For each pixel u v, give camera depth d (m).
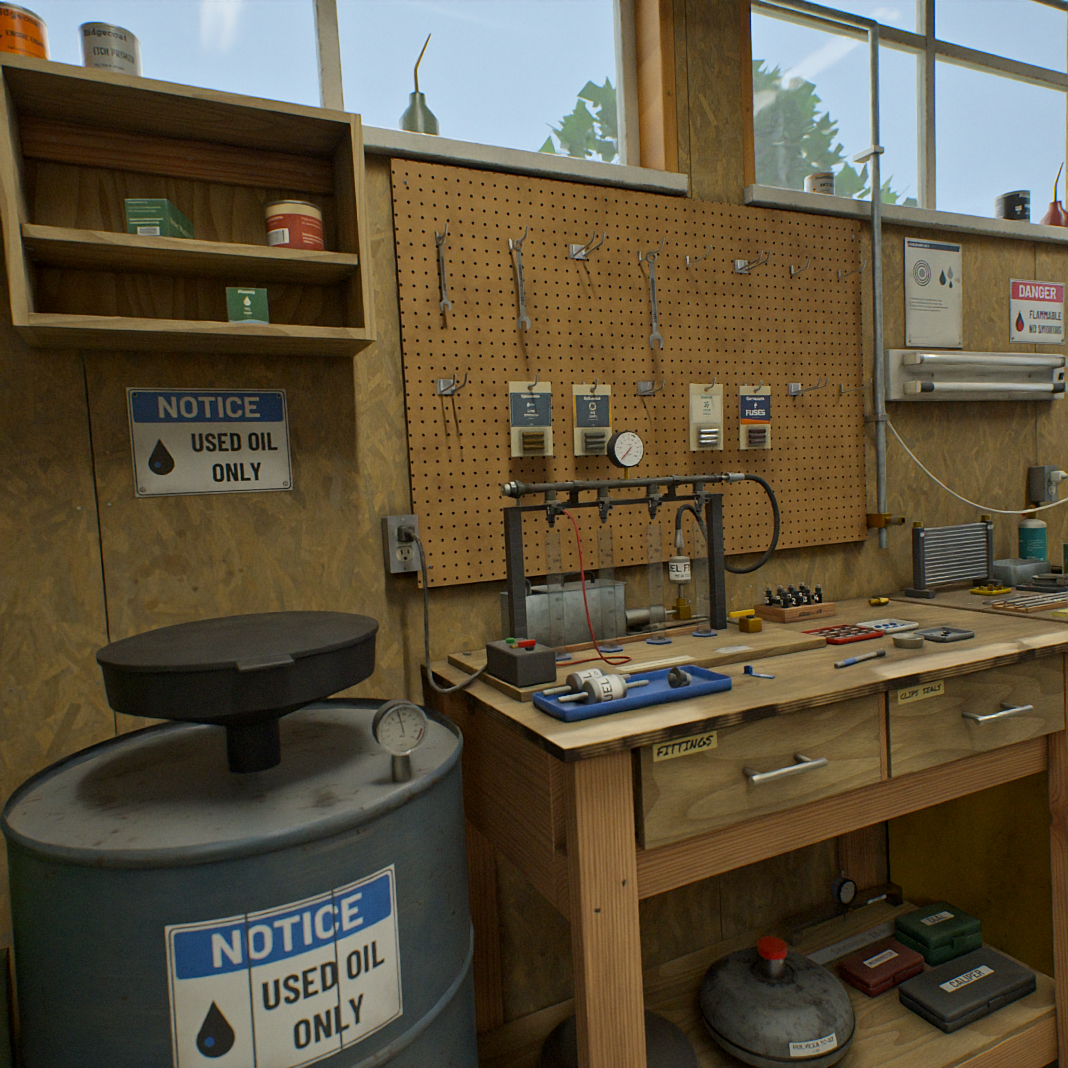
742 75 1.840
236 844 0.832
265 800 0.982
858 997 1.631
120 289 1.292
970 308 2.213
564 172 1.613
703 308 1.786
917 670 1.299
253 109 1.225
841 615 1.817
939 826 1.961
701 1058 1.482
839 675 1.291
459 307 1.531
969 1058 1.472
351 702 1.389
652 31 1.762
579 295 1.646
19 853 0.891
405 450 1.514
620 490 1.704
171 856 0.821
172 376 1.334
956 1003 1.549
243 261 1.255
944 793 1.424
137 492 1.315
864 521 2.030
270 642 0.984
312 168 1.401
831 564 2.014
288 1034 0.862
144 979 0.834
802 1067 1.393
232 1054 0.844
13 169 1.098
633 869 1.090
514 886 1.645
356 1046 0.903
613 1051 1.084
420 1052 0.970
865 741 1.275
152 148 1.291
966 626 1.628
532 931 1.667
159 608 1.336
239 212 1.367
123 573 1.311
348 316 1.399
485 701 1.243
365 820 0.902
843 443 1.989
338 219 1.409
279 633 1.046
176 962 0.832
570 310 1.637
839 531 1.993
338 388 1.455
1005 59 2.379
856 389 1.933
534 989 1.673
